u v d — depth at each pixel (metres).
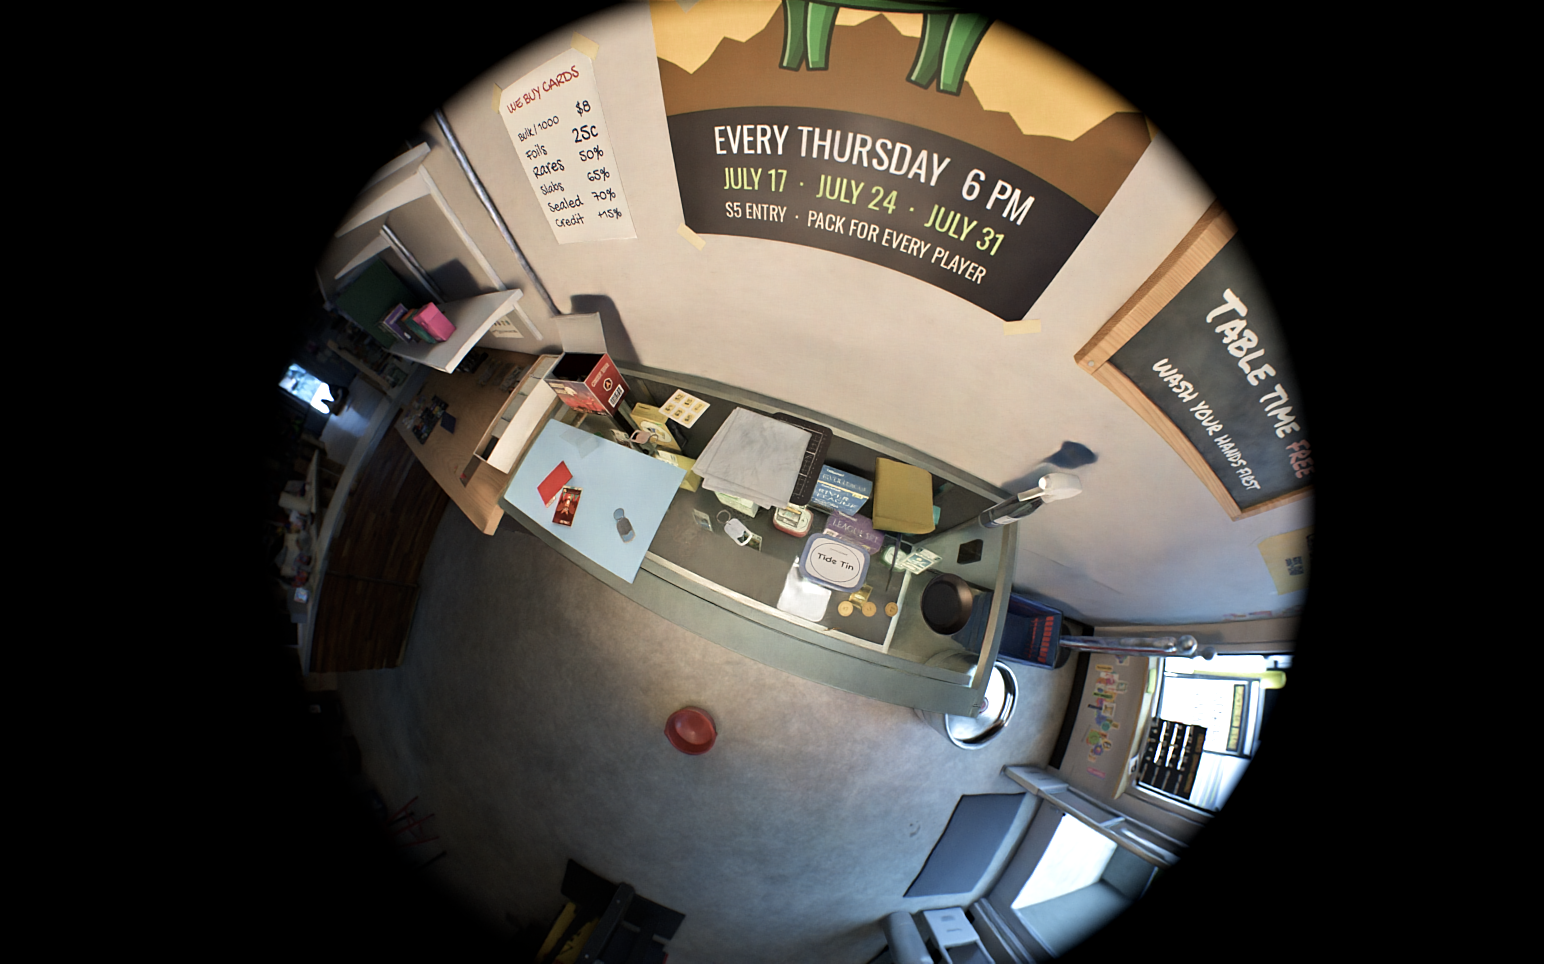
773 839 0.877
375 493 0.712
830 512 1.058
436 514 1.222
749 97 0.102
